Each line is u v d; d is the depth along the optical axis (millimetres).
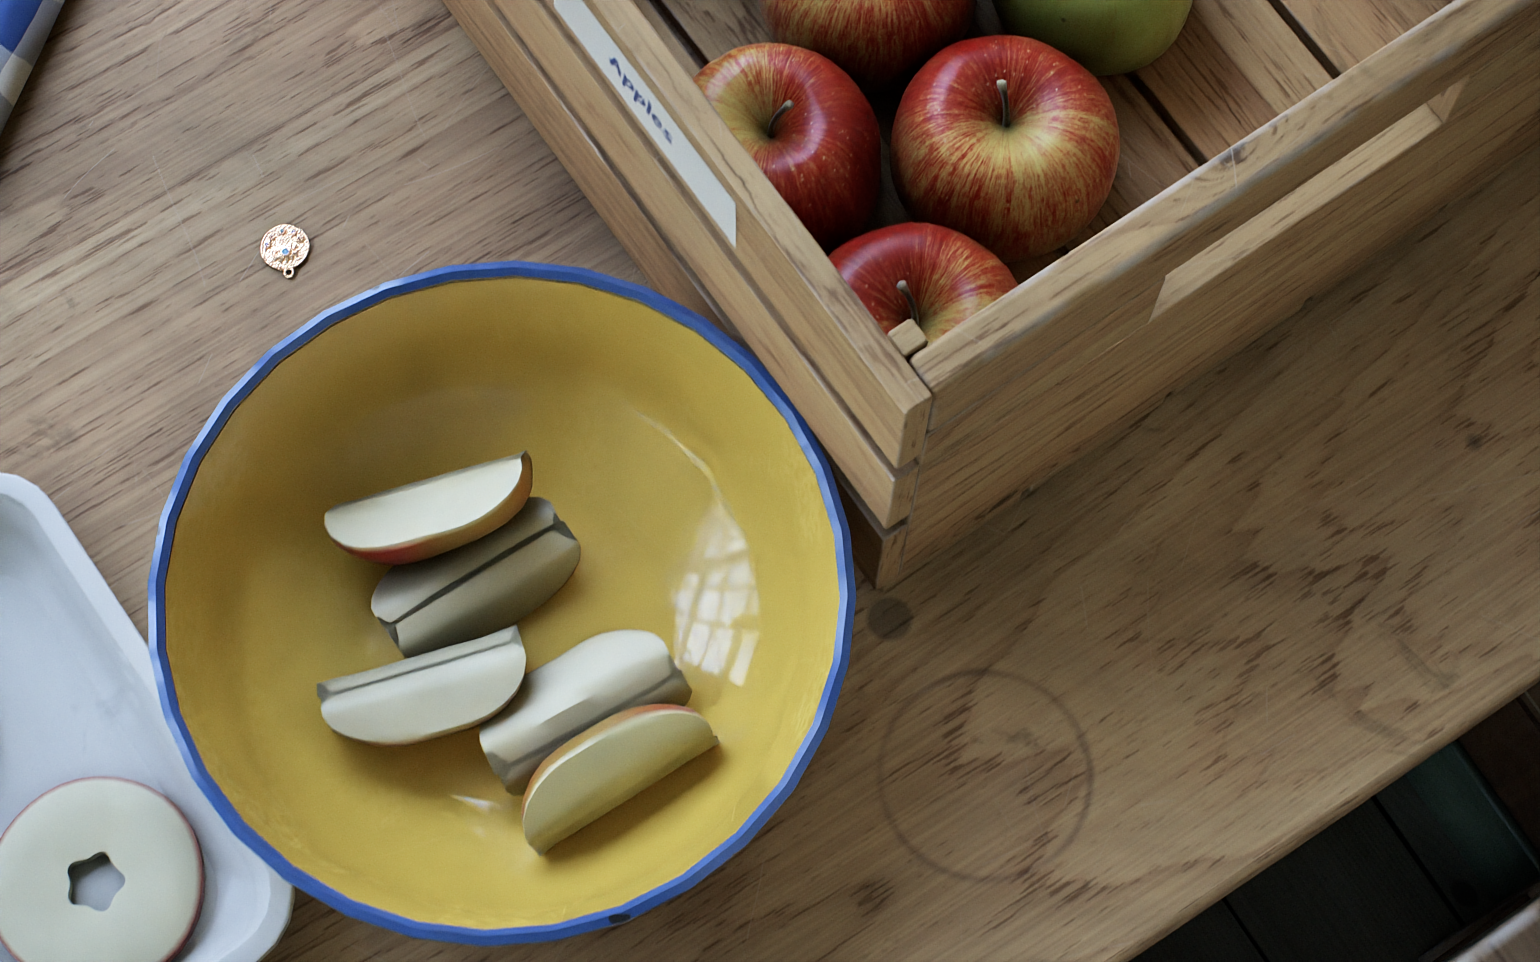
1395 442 874
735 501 840
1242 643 853
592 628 847
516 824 825
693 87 722
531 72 850
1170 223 712
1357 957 1572
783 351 770
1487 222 899
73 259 887
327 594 842
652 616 848
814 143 832
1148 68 905
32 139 900
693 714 804
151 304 883
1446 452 873
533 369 847
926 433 726
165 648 777
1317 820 836
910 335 701
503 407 852
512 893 801
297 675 830
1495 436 875
